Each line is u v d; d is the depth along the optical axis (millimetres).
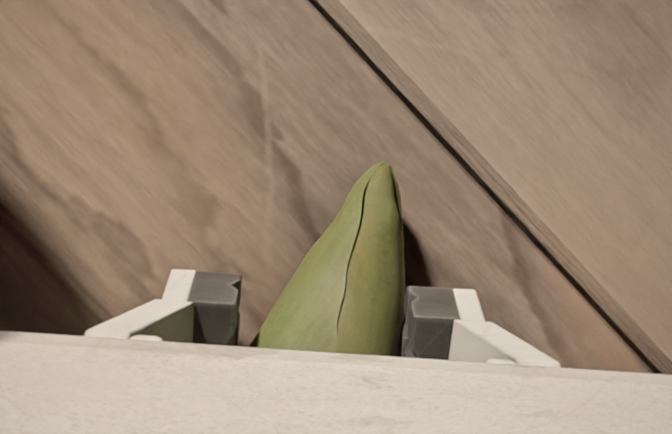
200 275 212
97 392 152
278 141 246
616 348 270
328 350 206
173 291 204
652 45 302
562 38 290
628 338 277
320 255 221
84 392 151
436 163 262
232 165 240
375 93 261
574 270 274
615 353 269
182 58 242
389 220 228
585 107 287
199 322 203
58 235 220
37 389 151
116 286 223
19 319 213
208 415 149
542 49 286
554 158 278
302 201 245
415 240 254
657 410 160
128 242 226
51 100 227
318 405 154
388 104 261
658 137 294
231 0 251
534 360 188
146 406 149
